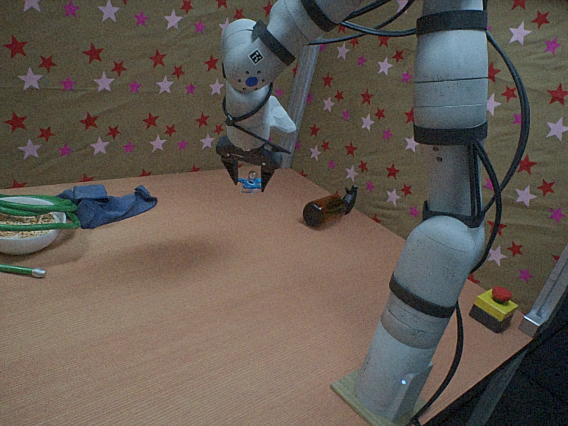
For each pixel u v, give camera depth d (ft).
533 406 7.182
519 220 3.733
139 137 4.244
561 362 8.349
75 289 2.870
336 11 2.066
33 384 2.226
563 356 8.525
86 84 3.733
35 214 3.072
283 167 5.448
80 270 3.038
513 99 3.646
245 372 2.591
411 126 4.311
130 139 4.196
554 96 3.439
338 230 4.379
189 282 3.185
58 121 3.726
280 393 2.516
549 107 3.473
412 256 2.179
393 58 4.352
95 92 3.807
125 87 3.948
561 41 3.361
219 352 2.679
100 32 3.621
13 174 3.692
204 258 3.478
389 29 4.342
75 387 2.264
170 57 4.082
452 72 1.939
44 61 3.465
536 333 3.537
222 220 4.048
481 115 2.012
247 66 2.187
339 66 4.810
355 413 2.511
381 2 2.131
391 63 4.374
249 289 3.267
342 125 4.883
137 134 4.218
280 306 3.178
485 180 3.886
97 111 3.889
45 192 3.795
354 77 4.695
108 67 3.782
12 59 3.328
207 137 4.726
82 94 3.749
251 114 2.490
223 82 4.548
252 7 4.373
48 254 3.108
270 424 2.329
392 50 4.348
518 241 3.760
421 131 2.089
